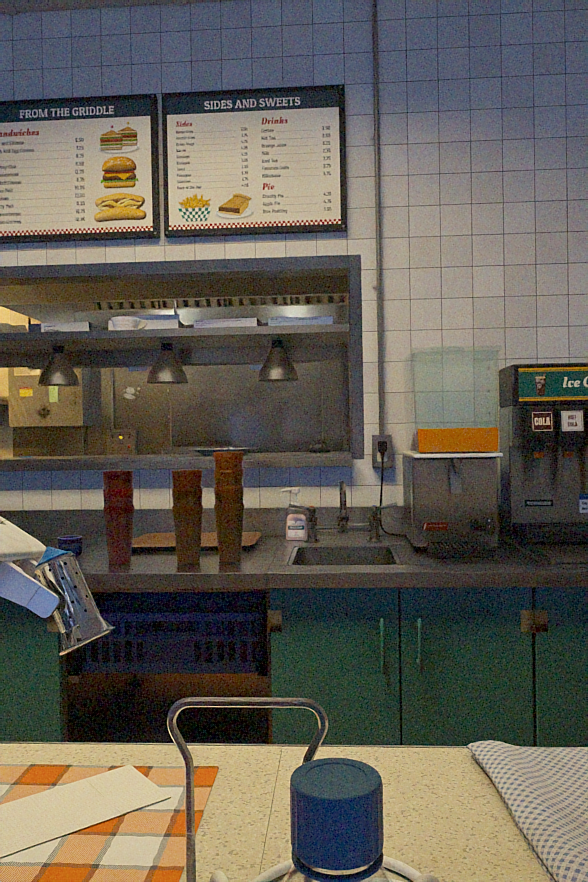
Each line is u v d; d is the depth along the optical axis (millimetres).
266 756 796
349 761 338
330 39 2553
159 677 2590
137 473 2618
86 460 2568
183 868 590
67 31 2613
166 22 2590
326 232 2563
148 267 2604
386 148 2545
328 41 2553
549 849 587
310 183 2528
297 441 5712
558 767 745
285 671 1906
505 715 1871
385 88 2543
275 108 2532
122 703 2396
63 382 2749
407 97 2538
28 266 2632
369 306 2556
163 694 2590
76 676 1975
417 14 2532
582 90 2500
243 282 4240
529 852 606
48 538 2588
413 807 682
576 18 2498
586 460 2300
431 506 2150
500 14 2514
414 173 2540
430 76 2532
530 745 1867
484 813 669
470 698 1876
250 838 634
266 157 2536
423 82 2534
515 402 2263
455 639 1876
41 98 2622
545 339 2519
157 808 686
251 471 2591
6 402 5765
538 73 2509
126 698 2441
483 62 2520
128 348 2922
